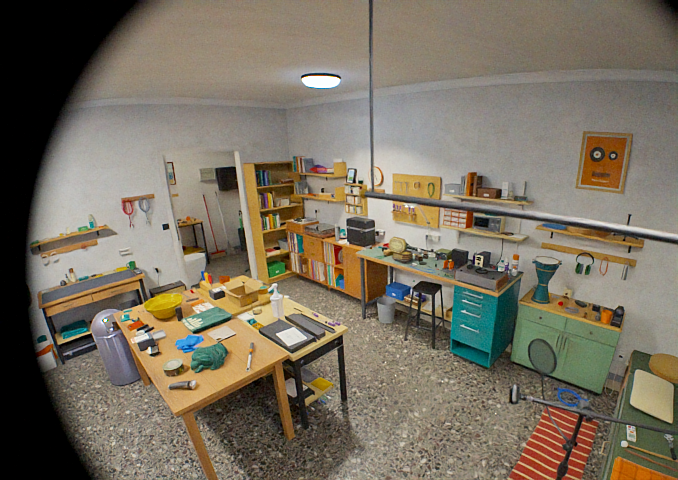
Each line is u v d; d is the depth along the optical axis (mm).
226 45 1980
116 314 2600
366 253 3902
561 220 757
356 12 1566
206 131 4235
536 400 1121
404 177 3979
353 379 3113
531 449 2341
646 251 2635
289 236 5234
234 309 2813
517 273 3332
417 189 3908
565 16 1482
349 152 4478
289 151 5313
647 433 1934
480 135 3284
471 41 2012
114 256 3684
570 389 2973
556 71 2619
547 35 1792
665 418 1975
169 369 1892
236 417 2601
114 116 3322
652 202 2512
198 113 4090
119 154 3480
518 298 3509
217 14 1458
